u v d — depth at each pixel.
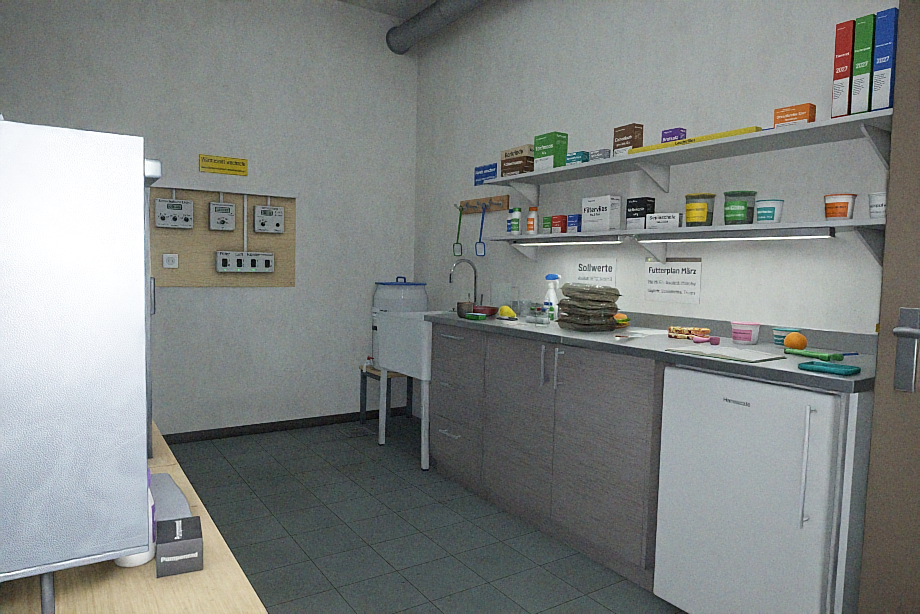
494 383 2.906
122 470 0.298
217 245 3.907
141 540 0.305
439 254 4.409
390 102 4.524
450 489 3.199
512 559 2.443
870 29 1.834
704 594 1.949
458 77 4.163
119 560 0.715
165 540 0.703
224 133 3.900
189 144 3.791
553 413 2.563
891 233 1.332
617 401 2.268
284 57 4.075
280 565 2.347
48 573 0.298
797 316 2.282
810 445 1.665
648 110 2.839
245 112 3.962
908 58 1.297
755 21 2.396
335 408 4.451
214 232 3.891
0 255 0.266
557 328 2.735
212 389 3.969
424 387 3.456
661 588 2.089
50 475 0.282
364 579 2.259
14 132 0.265
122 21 3.545
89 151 0.281
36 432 0.277
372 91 4.439
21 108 3.312
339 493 3.105
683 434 2.007
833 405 1.619
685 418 1.999
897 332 1.265
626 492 2.239
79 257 0.282
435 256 4.455
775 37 2.331
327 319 4.371
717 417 1.901
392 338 3.711
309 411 4.344
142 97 3.631
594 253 3.142
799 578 1.695
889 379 1.339
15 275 0.269
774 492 1.752
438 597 2.148
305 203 4.224
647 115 2.845
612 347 2.221
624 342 2.259
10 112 3.286
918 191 1.285
